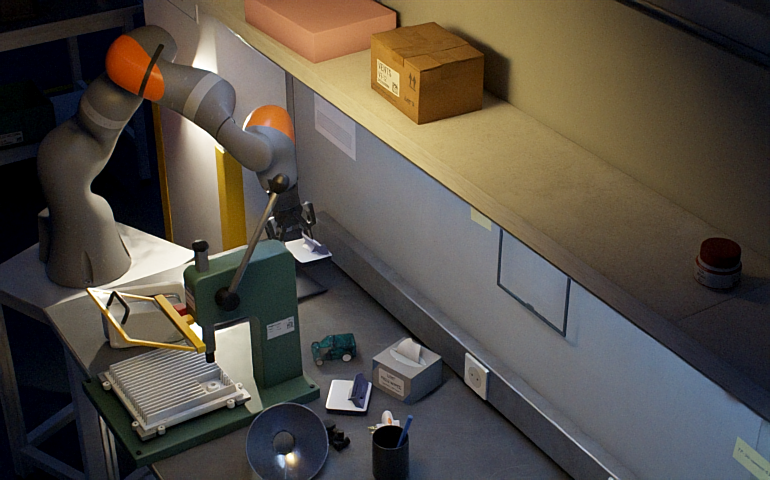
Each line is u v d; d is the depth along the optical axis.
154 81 3.078
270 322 2.850
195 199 3.794
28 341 4.573
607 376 2.533
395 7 2.830
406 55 2.460
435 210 2.934
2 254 5.078
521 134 2.435
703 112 2.085
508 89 2.545
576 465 2.650
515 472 2.742
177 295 3.072
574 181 2.275
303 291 3.322
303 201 3.556
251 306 2.798
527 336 2.747
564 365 2.655
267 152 3.037
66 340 3.149
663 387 2.386
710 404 2.282
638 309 1.941
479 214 2.773
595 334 2.527
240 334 3.123
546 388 2.741
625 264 2.037
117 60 3.074
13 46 4.959
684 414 2.355
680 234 2.119
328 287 3.359
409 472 2.740
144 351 3.110
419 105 2.445
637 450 2.516
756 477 2.231
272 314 2.843
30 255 3.659
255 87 3.449
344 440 2.801
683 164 2.163
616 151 2.307
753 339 1.863
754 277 2.007
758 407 1.770
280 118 3.081
